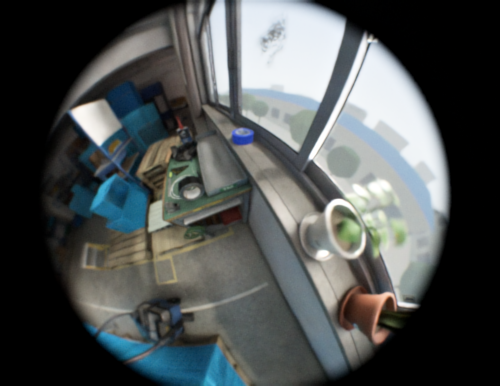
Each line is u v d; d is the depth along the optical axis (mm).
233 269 895
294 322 527
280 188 309
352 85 70
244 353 334
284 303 672
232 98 507
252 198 600
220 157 607
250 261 943
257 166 366
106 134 462
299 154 286
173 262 884
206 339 420
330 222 159
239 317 605
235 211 1043
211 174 525
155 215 974
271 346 377
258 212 584
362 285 120
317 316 205
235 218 1002
